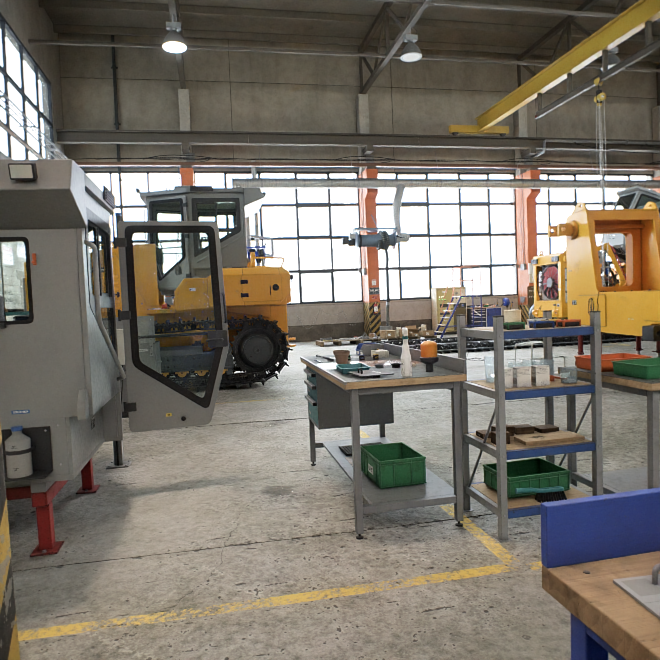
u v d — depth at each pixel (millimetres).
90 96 18039
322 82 19491
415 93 20163
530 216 20392
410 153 20217
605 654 846
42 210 2780
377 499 3228
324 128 19571
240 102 18975
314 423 4301
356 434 3094
